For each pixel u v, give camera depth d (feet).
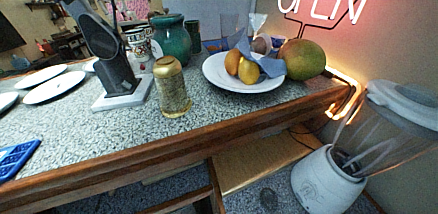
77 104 1.086
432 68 0.759
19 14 7.357
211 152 1.000
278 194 1.342
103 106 0.987
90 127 0.873
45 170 0.626
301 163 1.310
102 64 0.935
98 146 0.754
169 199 1.359
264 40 1.625
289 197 1.315
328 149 1.127
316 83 1.291
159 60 0.827
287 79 1.353
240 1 2.870
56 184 0.630
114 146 0.756
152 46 1.364
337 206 0.962
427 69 0.780
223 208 1.261
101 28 0.781
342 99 1.380
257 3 2.650
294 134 1.859
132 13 14.229
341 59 1.369
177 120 0.918
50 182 0.607
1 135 0.810
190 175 1.553
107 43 0.837
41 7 8.954
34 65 7.224
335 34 1.378
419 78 0.823
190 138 0.805
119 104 1.008
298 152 1.638
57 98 1.173
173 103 0.891
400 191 1.009
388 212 1.109
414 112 0.486
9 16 6.814
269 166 1.514
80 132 0.838
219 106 1.028
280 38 1.862
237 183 1.383
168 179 1.517
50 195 0.670
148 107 1.032
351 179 0.874
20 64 6.749
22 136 0.804
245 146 1.729
